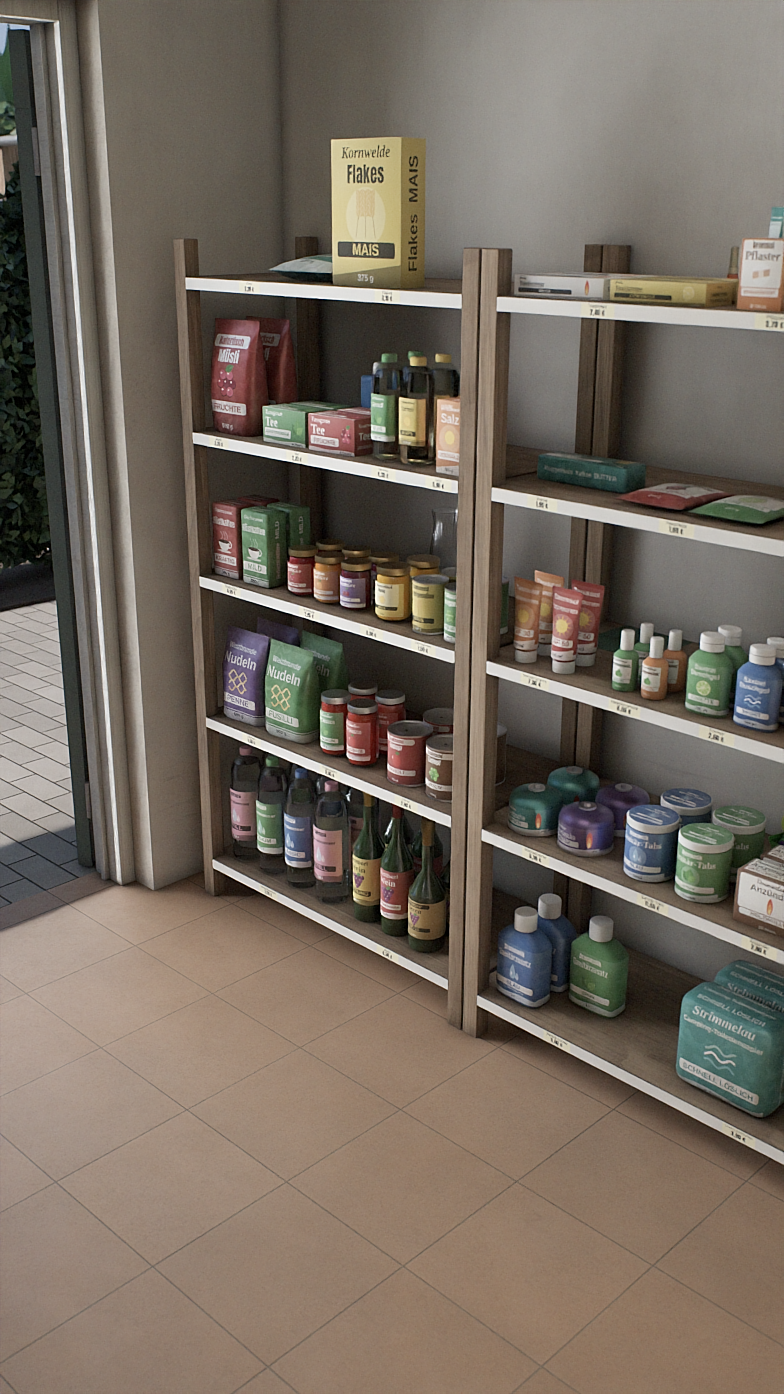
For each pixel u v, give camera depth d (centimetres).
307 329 328.6
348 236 267.0
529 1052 288.5
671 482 256.7
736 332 254.4
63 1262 230.7
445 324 304.1
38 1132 263.0
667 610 280.6
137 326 310.6
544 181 276.3
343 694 308.9
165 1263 230.6
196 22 302.3
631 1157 256.8
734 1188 248.8
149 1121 266.3
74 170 298.7
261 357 300.3
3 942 330.7
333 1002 306.3
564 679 253.4
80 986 312.2
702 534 222.4
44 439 328.5
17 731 463.0
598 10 258.4
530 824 271.9
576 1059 286.2
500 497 251.1
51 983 313.3
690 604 276.2
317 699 317.2
